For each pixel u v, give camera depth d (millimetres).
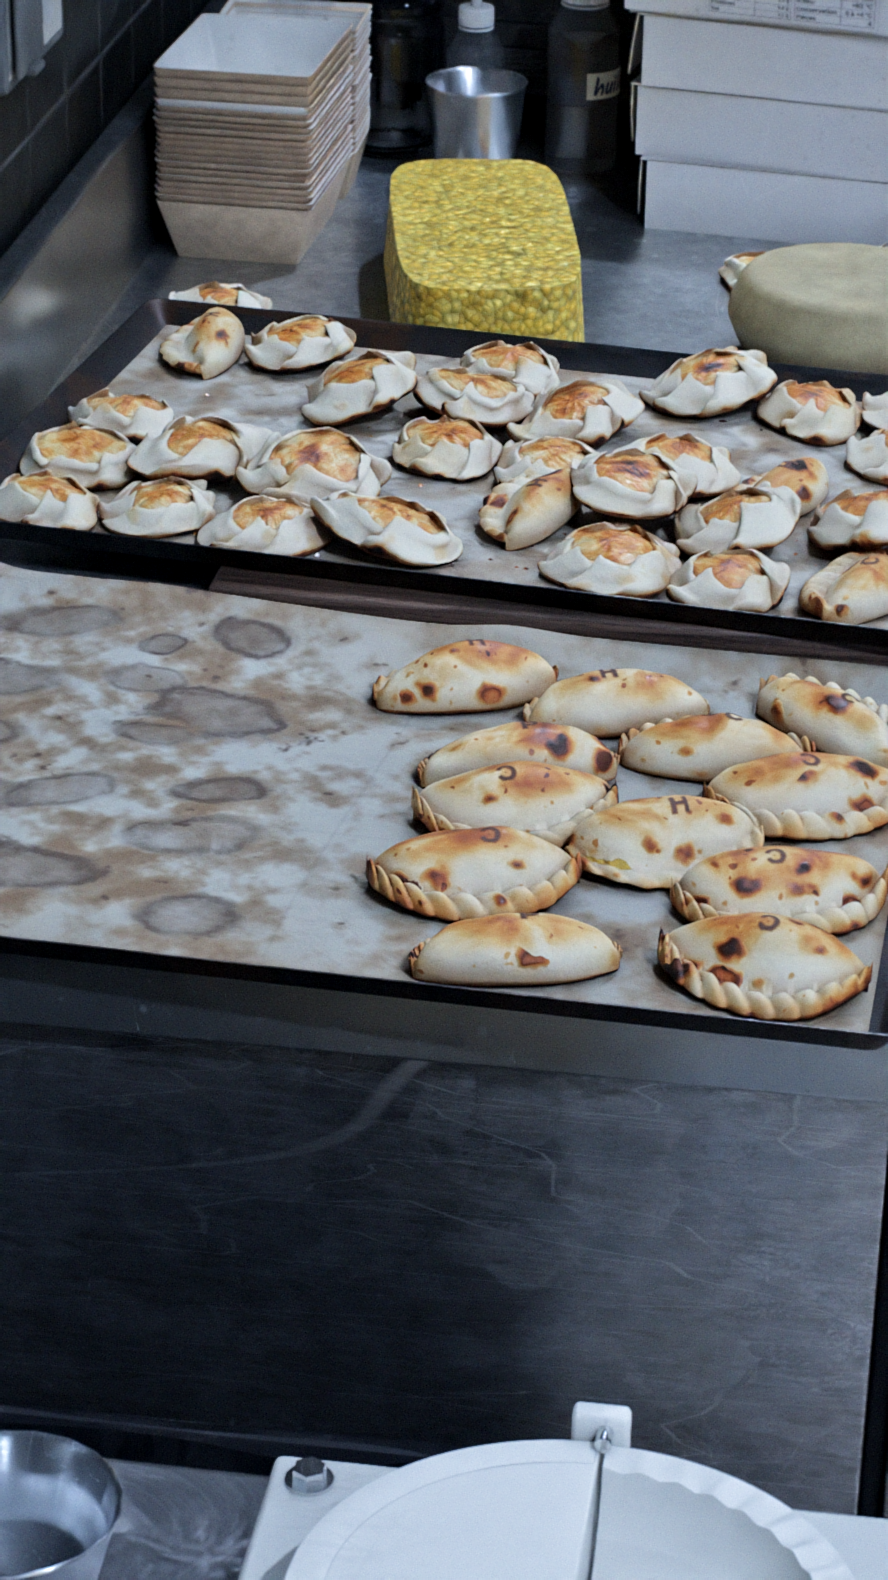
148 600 2055
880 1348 1830
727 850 1816
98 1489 1244
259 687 1994
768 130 2682
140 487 2165
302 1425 1863
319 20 2705
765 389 2302
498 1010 1719
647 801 1814
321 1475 1264
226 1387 1859
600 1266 1789
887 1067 1701
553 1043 1722
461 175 2634
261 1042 1747
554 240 2513
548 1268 1795
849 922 1756
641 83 2698
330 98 2652
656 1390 1819
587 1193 1771
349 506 2098
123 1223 1821
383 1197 1790
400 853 1782
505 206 2575
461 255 2483
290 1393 1855
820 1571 1174
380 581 2075
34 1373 1874
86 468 2190
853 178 2677
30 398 2357
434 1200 1786
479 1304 1811
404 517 2108
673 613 2031
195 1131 1789
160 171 2632
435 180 2624
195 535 2134
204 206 2629
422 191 2601
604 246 2698
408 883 1771
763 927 1703
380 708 1974
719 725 1897
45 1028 1775
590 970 1712
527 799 1839
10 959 1747
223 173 2615
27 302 2333
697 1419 1823
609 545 2075
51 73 2454
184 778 1899
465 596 2068
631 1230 1777
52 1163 1811
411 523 2096
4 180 2356
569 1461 1223
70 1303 1850
